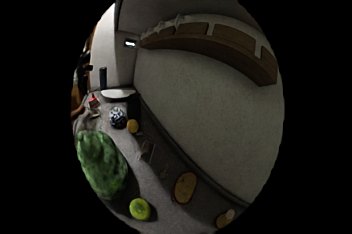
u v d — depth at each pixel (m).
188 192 0.170
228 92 0.158
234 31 0.056
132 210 0.054
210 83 0.190
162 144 0.334
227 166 0.172
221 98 0.175
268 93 0.066
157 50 0.335
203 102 0.216
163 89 0.341
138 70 0.570
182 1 0.102
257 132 0.101
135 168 0.190
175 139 0.336
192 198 0.161
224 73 0.156
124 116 0.342
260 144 0.089
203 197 0.165
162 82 0.339
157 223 0.059
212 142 0.210
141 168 0.201
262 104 0.086
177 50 0.248
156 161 0.252
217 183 0.197
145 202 0.094
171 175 0.225
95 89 0.343
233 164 0.156
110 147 0.111
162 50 0.307
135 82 0.665
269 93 0.063
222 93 0.171
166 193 0.161
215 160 0.205
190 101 0.249
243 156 0.132
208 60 0.179
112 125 0.254
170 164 0.264
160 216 0.085
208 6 0.089
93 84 0.310
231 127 0.162
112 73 0.469
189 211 0.115
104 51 0.283
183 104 0.272
